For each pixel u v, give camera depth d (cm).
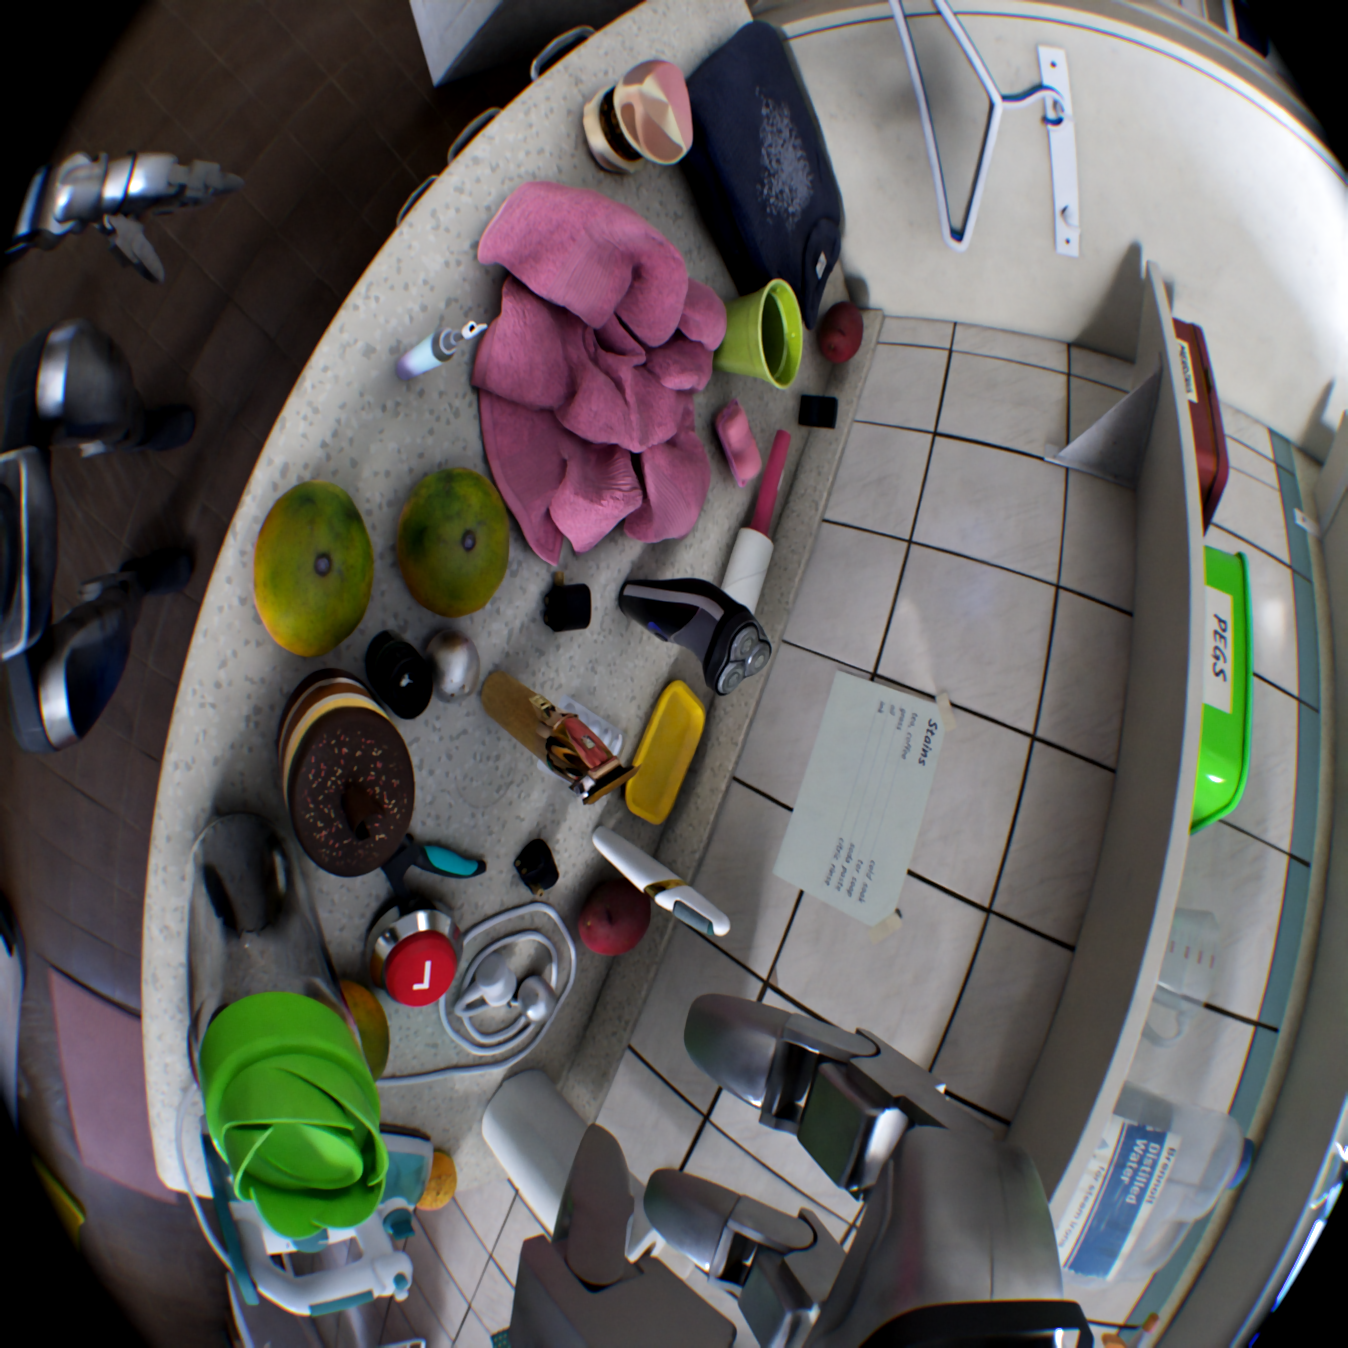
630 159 32.2
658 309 33.4
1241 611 22.0
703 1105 49.0
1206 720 22.9
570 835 48.8
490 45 66.3
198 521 61.9
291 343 69.8
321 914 28.1
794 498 68.2
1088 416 49.7
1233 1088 17.3
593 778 29.2
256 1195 8.7
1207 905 27.4
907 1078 9.8
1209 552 25.1
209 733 20.0
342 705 22.6
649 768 56.3
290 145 50.9
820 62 41.7
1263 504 30.4
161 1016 15.6
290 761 20.6
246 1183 8.9
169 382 48.0
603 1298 5.2
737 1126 46.4
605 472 38.4
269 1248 15.8
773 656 62.7
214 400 58.5
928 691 52.5
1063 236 41.0
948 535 56.7
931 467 60.8
